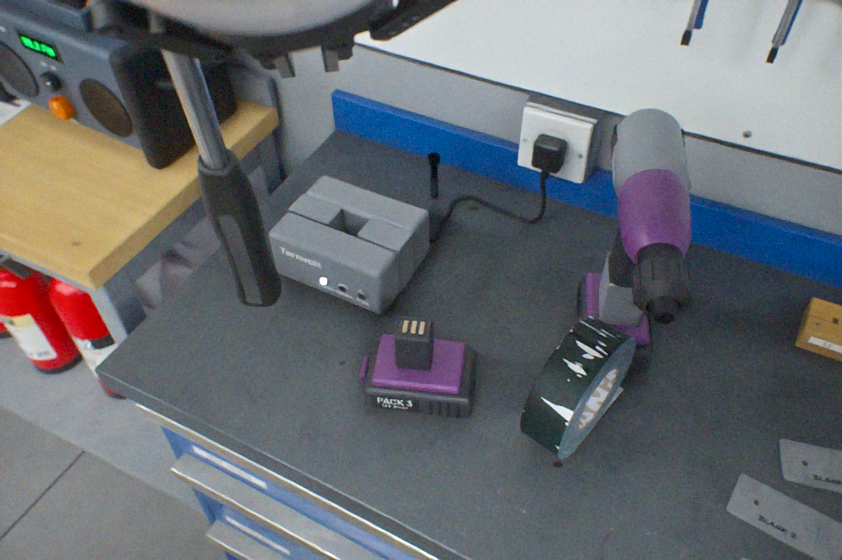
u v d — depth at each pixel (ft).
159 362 2.669
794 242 2.792
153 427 5.404
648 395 2.532
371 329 2.747
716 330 2.713
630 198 2.091
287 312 2.811
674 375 2.585
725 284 2.860
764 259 2.903
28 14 3.241
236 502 2.982
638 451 2.393
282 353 2.682
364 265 2.630
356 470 2.366
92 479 5.618
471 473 2.350
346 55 1.082
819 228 2.781
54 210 3.222
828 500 2.282
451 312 2.794
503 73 2.849
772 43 2.318
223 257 3.014
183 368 2.649
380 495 2.308
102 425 5.429
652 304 1.884
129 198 3.267
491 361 2.638
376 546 2.766
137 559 5.208
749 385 2.554
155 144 3.278
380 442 2.430
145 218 3.179
